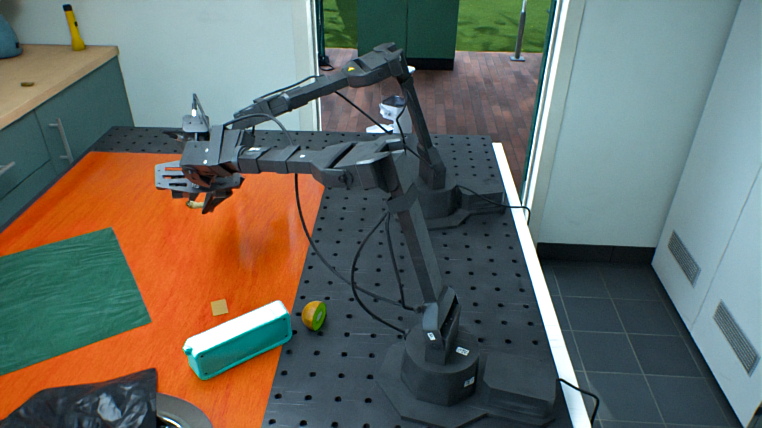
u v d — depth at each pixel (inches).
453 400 36.38
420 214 33.03
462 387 36.12
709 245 77.68
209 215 56.55
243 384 38.38
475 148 69.78
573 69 79.86
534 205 92.08
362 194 60.18
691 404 71.87
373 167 29.90
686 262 83.63
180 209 57.51
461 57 197.40
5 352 40.77
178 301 45.56
